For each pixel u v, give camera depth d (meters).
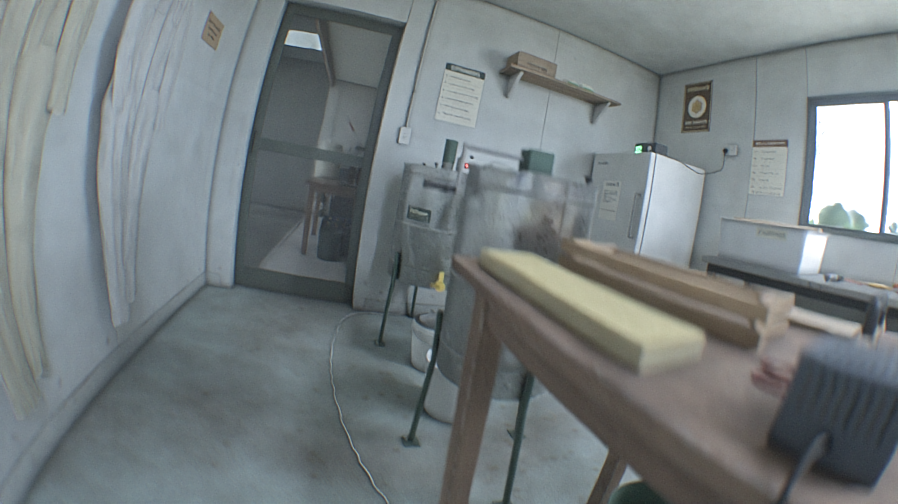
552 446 1.255
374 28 2.379
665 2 2.070
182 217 1.508
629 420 0.240
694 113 2.892
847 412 0.124
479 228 0.978
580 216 0.984
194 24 1.212
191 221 1.639
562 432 1.367
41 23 0.258
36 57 0.275
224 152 1.947
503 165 2.731
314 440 0.981
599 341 0.355
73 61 0.417
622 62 3.140
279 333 1.674
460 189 1.985
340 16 2.274
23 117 0.274
